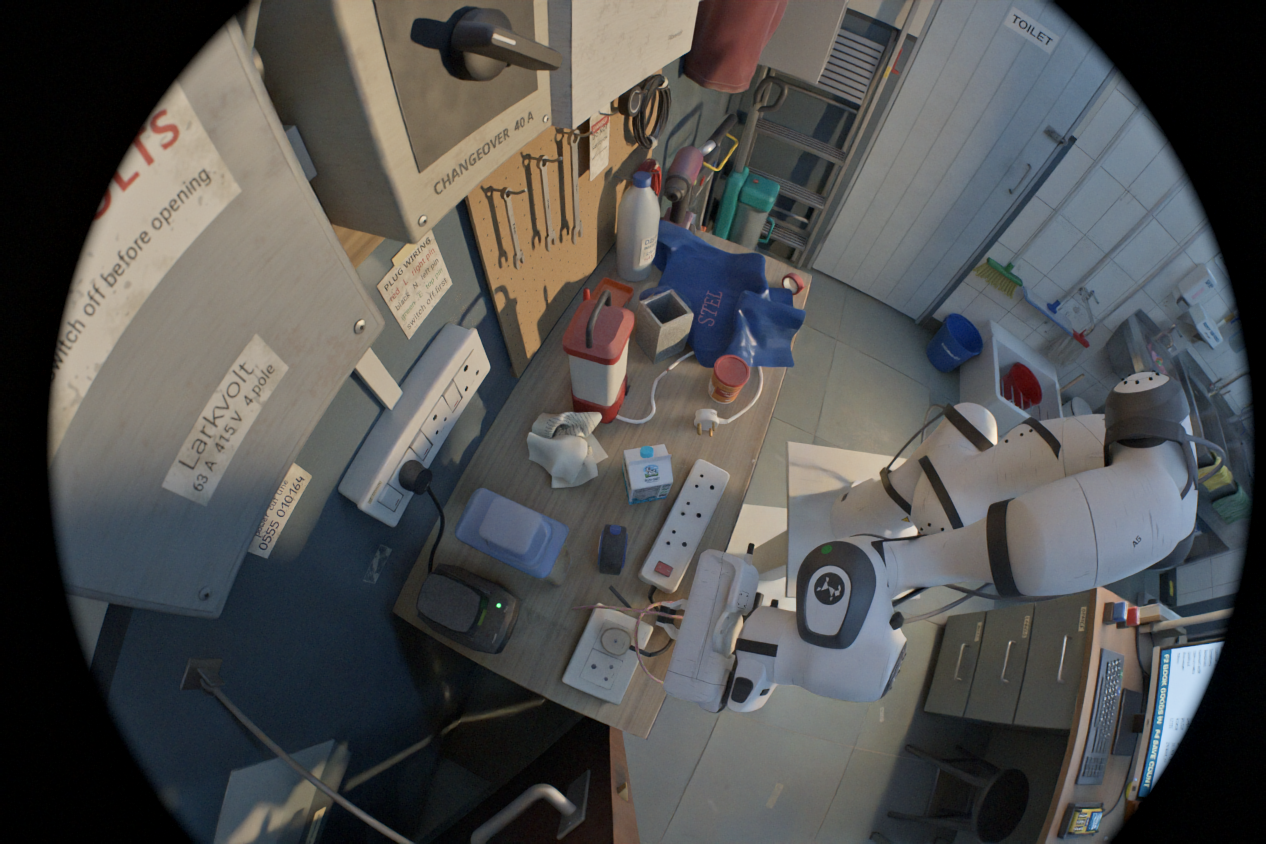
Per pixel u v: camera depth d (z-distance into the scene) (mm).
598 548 610
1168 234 858
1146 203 849
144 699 166
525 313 645
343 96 138
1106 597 776
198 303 106
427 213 232
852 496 856
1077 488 268
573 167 516
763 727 1311
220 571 152
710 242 950
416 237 235
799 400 1813
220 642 259
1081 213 1092
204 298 108
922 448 660
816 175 1650
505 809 384
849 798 1208
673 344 772
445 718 1063
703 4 583
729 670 494
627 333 582
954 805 1179
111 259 62
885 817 1172
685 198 813
